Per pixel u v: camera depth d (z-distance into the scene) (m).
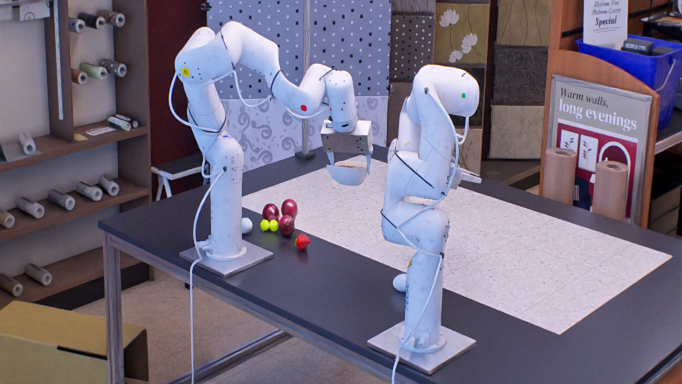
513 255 3.329
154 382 4.345
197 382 3.932
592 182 4.004
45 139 4.835
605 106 3.908
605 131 3.926
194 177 5.665
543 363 2.706
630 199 3.905
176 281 5.230
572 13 4.036
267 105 4.953
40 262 5.012
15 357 4.149
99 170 5.166
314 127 5.021
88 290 4.964
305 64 4.059
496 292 3.080
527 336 2.838
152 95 5.345
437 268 2.646
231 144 3.122
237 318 4.886
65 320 4.259
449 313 2.950
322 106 5.003
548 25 6.444
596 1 4.041
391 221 2.671
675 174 4.457
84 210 4.834
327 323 2.874
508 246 3.394
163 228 3.453
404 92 5.651
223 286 3.107
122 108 5.130
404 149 3.011
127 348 4.288
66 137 4.819
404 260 3.270
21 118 4.786
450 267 3.232
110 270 3.518
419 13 5.569
